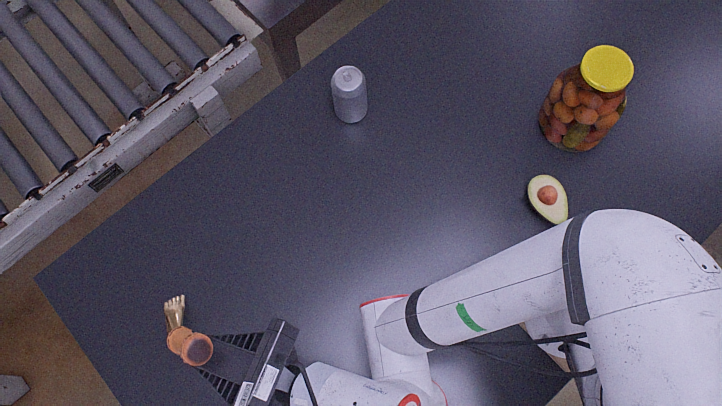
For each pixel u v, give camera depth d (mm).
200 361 819
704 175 1124
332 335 1052
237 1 1436
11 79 1320
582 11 1255
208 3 1368
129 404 1025
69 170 1262
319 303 1071
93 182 1284
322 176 1152
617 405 453
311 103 1206
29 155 2079
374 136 1176
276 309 1071
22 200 2023
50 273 1108
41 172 2055
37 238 1287
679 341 422
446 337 687
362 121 1188
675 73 1198
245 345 816
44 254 1955
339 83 1081
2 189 2039
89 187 1289
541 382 1012
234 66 1346
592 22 1245
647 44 1223
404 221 1116
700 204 1105
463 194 1129
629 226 475
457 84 1208
